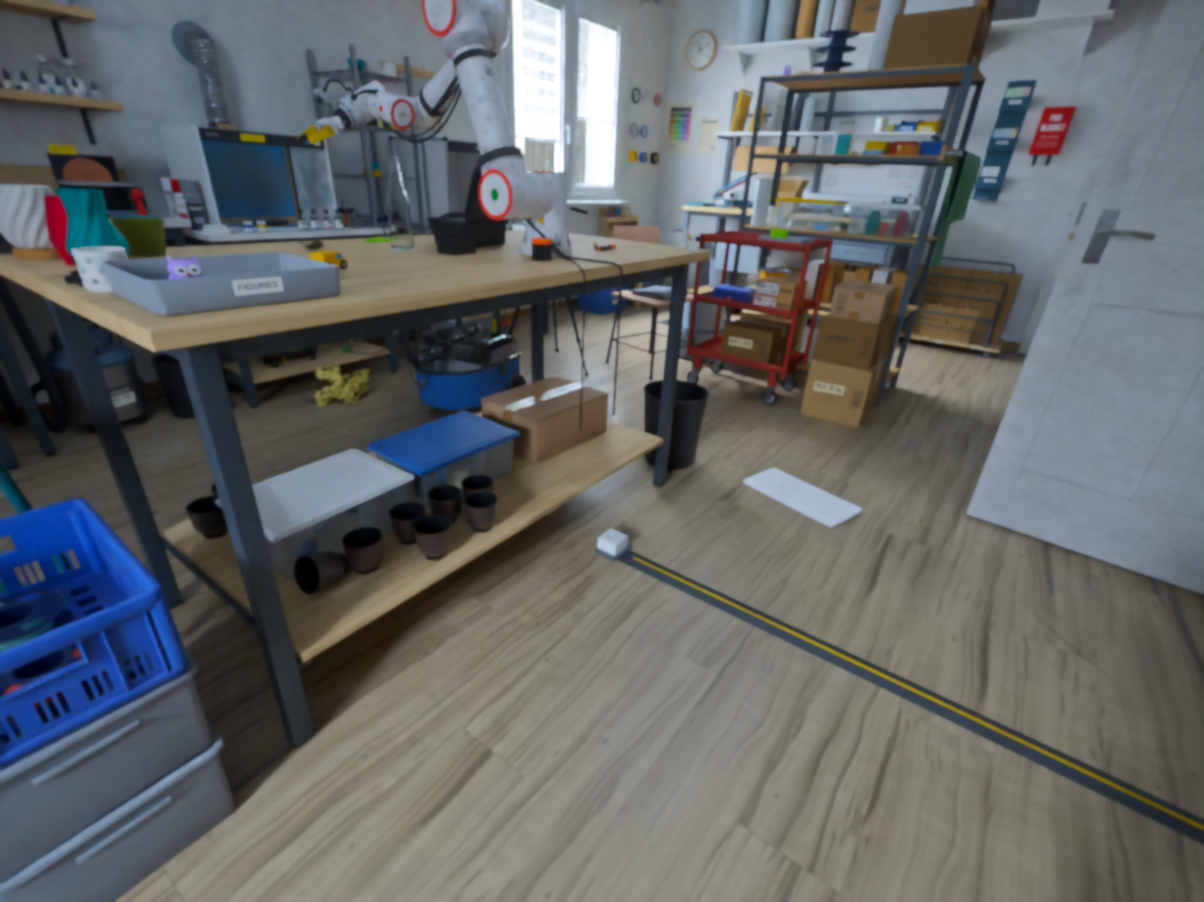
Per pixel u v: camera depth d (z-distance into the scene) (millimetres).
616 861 1027
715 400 3207
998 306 4282
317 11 3021
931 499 2288
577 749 1221
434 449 1658
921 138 4505
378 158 3500
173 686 903
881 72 2746
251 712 1268
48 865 837
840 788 1172
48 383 2095
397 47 3402
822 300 3346
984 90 4201
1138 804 1173
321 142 2750
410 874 995
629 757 1210
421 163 3388
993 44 4096
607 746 1230
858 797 1157
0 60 2231
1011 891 1020
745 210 3327
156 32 2552
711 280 5613
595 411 2097
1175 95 1541
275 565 1384
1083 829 1126
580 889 985
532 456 1931
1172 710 1400
